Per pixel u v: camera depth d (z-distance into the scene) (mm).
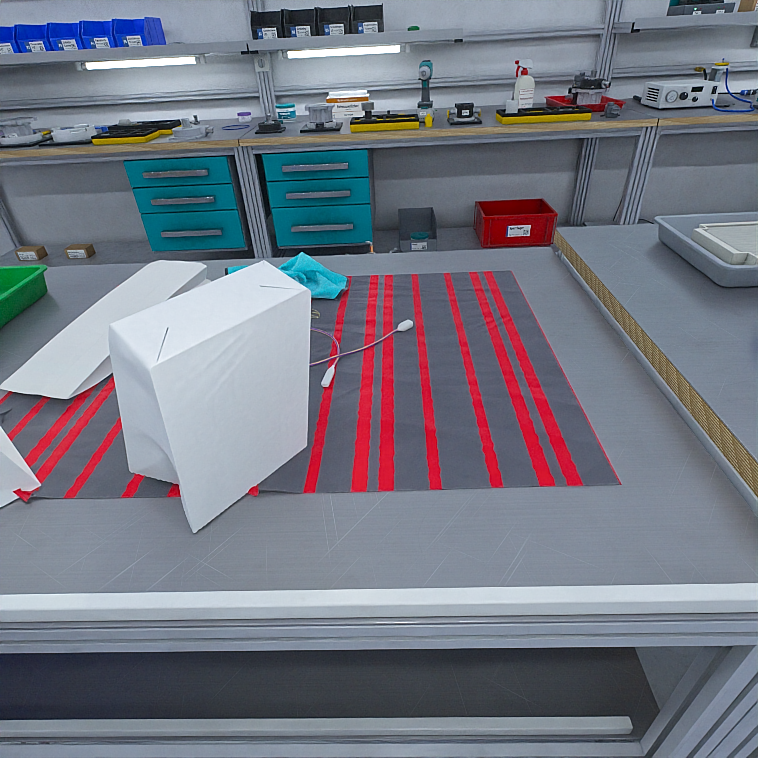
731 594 374
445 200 3024
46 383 661
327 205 2338
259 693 679
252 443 466
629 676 675
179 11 2500
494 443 549
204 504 454
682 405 576
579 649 707
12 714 672
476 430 568
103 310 784
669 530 446
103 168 2941
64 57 2346
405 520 469
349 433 574
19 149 2170
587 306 806
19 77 2675
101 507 500
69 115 2779
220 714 660
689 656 942
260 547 452
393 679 686
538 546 439
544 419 578
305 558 440
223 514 485
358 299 865
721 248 786
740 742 516
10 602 396
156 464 483
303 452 551
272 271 421
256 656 720
